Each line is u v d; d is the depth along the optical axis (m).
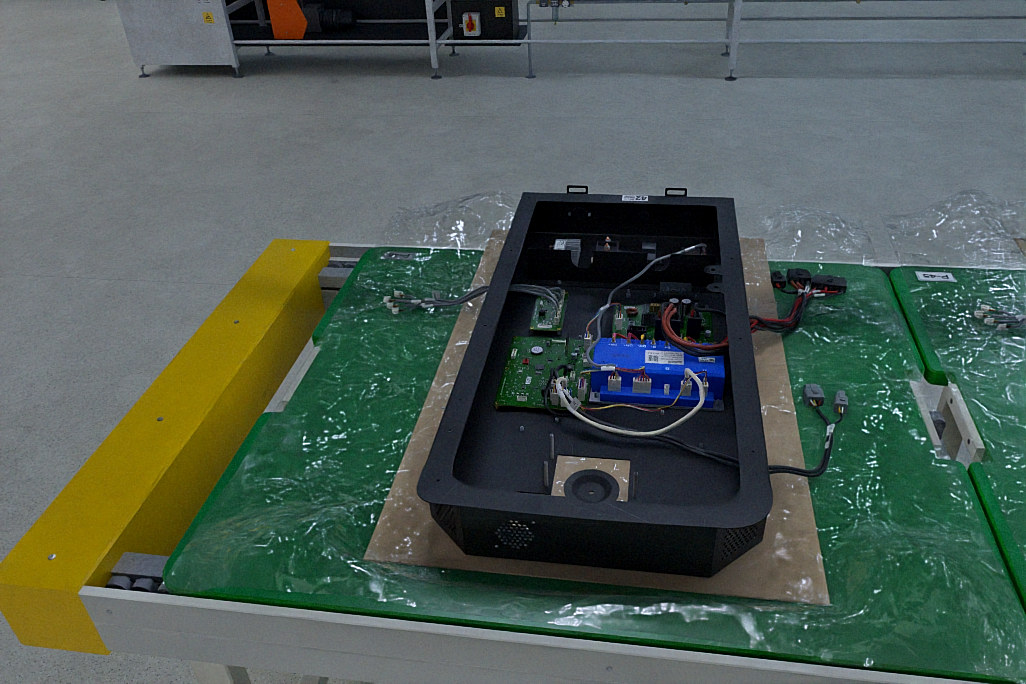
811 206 3.727
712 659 0.978
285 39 5.669
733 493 1.182
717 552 1.040
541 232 1.871
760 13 6.572
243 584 1.092
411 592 1.070
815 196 3.810
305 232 3.731
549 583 1.072
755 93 5.013
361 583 1.085
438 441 1.153
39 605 1.131
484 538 1.085
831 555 1.090
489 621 1.028
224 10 5.490
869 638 0.985
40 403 2.768
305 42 5.535
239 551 1.140
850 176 3.973
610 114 4.821
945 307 1.561
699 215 1.789
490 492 1.067
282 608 1.065
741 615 1.020
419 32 5.717
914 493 1.174
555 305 1.515
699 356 1.341
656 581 1.064
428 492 1.072
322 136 4.727
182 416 1.393
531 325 1.540
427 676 1.082
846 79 5.155
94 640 1.160
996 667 0.947
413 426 1.342
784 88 5.065
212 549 1.145
